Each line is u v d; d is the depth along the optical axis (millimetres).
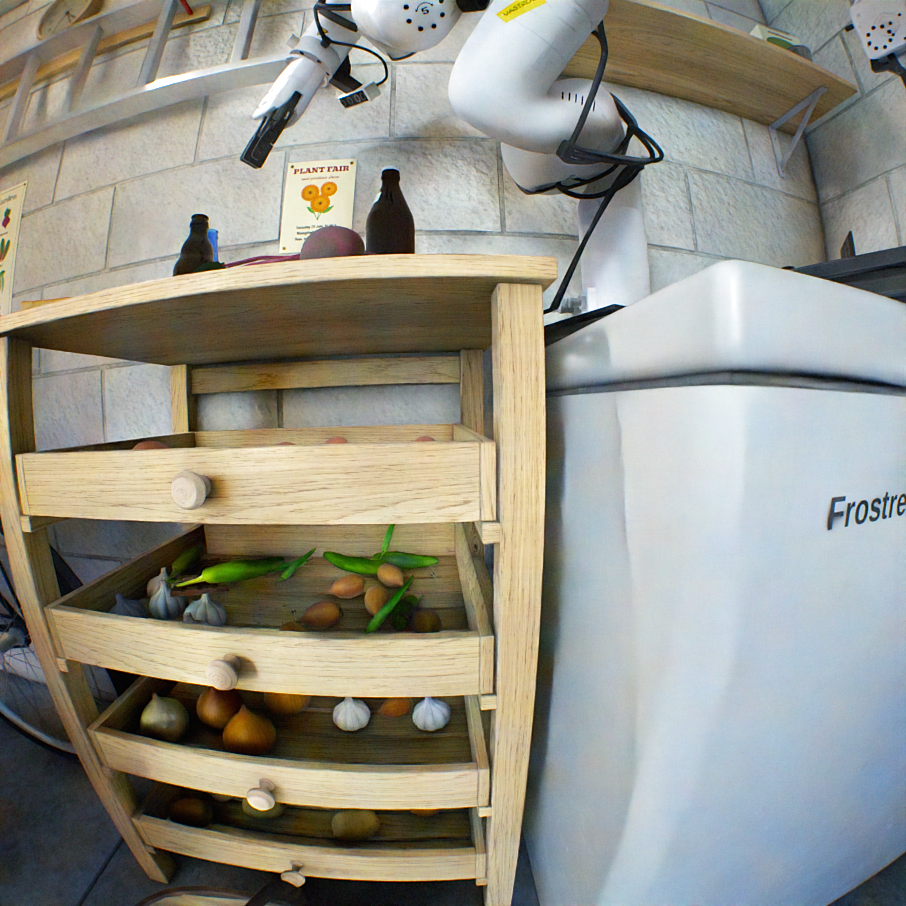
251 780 370
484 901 430
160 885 383
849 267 189
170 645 347
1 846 318
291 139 698
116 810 368
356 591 562
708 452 185
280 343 577
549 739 436
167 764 364
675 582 208
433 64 692
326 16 387
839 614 184
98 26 543
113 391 733
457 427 619
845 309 160
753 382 186
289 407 760
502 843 392
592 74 690
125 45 625
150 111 663
